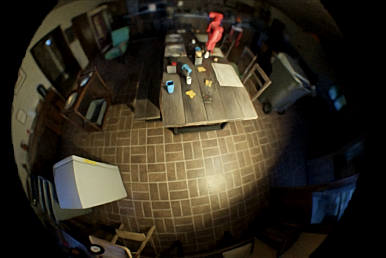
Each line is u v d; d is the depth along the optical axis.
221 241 0.863
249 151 1.528
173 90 0.952
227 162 1.436
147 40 3.039
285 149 1.574
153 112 1.188
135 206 1.049
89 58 2.363
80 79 0.996
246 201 1.171
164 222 0.995
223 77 1.094
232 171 1.380
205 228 0.985
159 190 1.202
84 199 0.403
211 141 1.562
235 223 1.010
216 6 3.636
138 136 1.501
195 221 1.035
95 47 2.513
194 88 0.982
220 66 1.192
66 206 0.266
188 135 1.577
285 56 1.074
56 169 0.382
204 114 0.864
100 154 1.293
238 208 1.125
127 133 1.503
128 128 1.540
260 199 1.171
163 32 3.122
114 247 0.284
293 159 1.480
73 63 1.656
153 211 1.055
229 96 0.979
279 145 1.606
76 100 0.824
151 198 1.138
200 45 1.451
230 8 3.656
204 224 1.016
